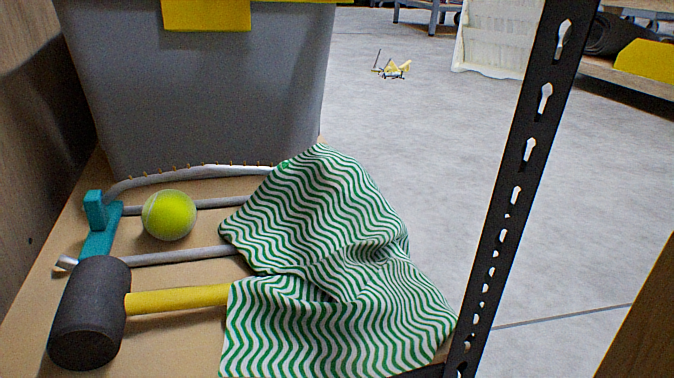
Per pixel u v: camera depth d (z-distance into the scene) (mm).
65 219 570
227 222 545
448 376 404
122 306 384
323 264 445
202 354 386
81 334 342
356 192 544
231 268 495
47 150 657
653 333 228
